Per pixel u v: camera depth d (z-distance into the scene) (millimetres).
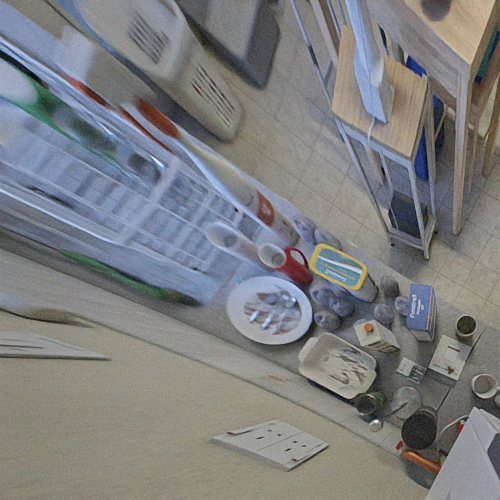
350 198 1634
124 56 1406
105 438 290
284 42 1671
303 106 1658
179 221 680
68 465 259
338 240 643
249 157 1640
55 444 274
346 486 340
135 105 447
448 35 877
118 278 629
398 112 942
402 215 1371
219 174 517
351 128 957
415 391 643
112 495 244
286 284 642
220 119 1573
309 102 1659
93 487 247
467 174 1646
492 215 1633
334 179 1640
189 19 1610
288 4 1679
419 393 647
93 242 678
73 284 627
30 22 695
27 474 247
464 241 1623
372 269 676
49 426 289
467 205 1636
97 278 669
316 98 1661
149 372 416
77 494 240
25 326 432
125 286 669
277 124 1651
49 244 668
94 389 350
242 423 373
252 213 575
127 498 244
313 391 592
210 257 651
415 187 1048
